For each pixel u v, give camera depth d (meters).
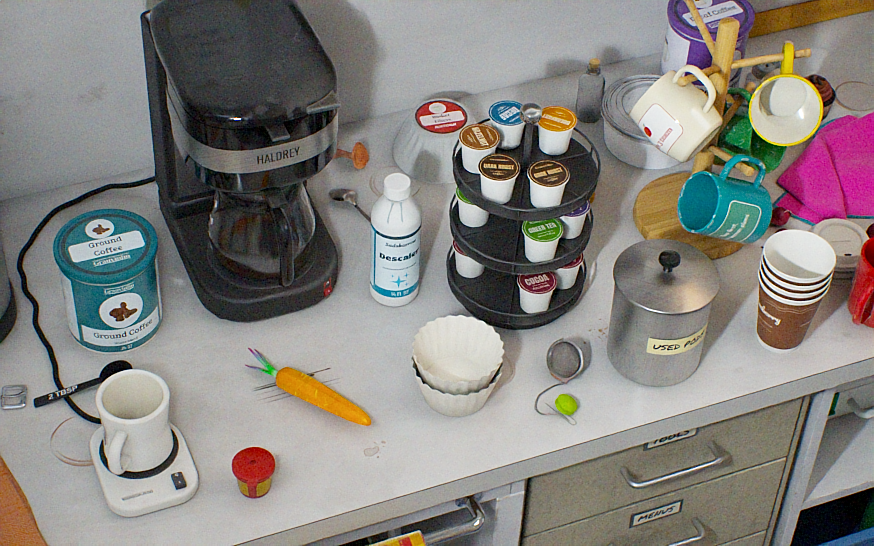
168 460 2.060
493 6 2.510
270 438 2.117
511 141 2.188
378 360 2.216
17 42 2.243
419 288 2.311
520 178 2.162
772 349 2.249
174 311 2.264
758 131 2.221
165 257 2.335
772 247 2.201
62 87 2.317
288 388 2.152
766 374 2.223
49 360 2.195
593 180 2.165
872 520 2.868
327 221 2.398
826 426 2.628
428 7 2.465
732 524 2.485
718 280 2.139
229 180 2.078
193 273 2.258
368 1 2.417
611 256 2.369
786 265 2.230
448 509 2.153
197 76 2.051
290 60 2.077
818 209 2.430
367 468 2.089
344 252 2.355
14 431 2.110
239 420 2.136
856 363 2.247
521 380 2.200
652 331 2.128
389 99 2.553
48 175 2.407
